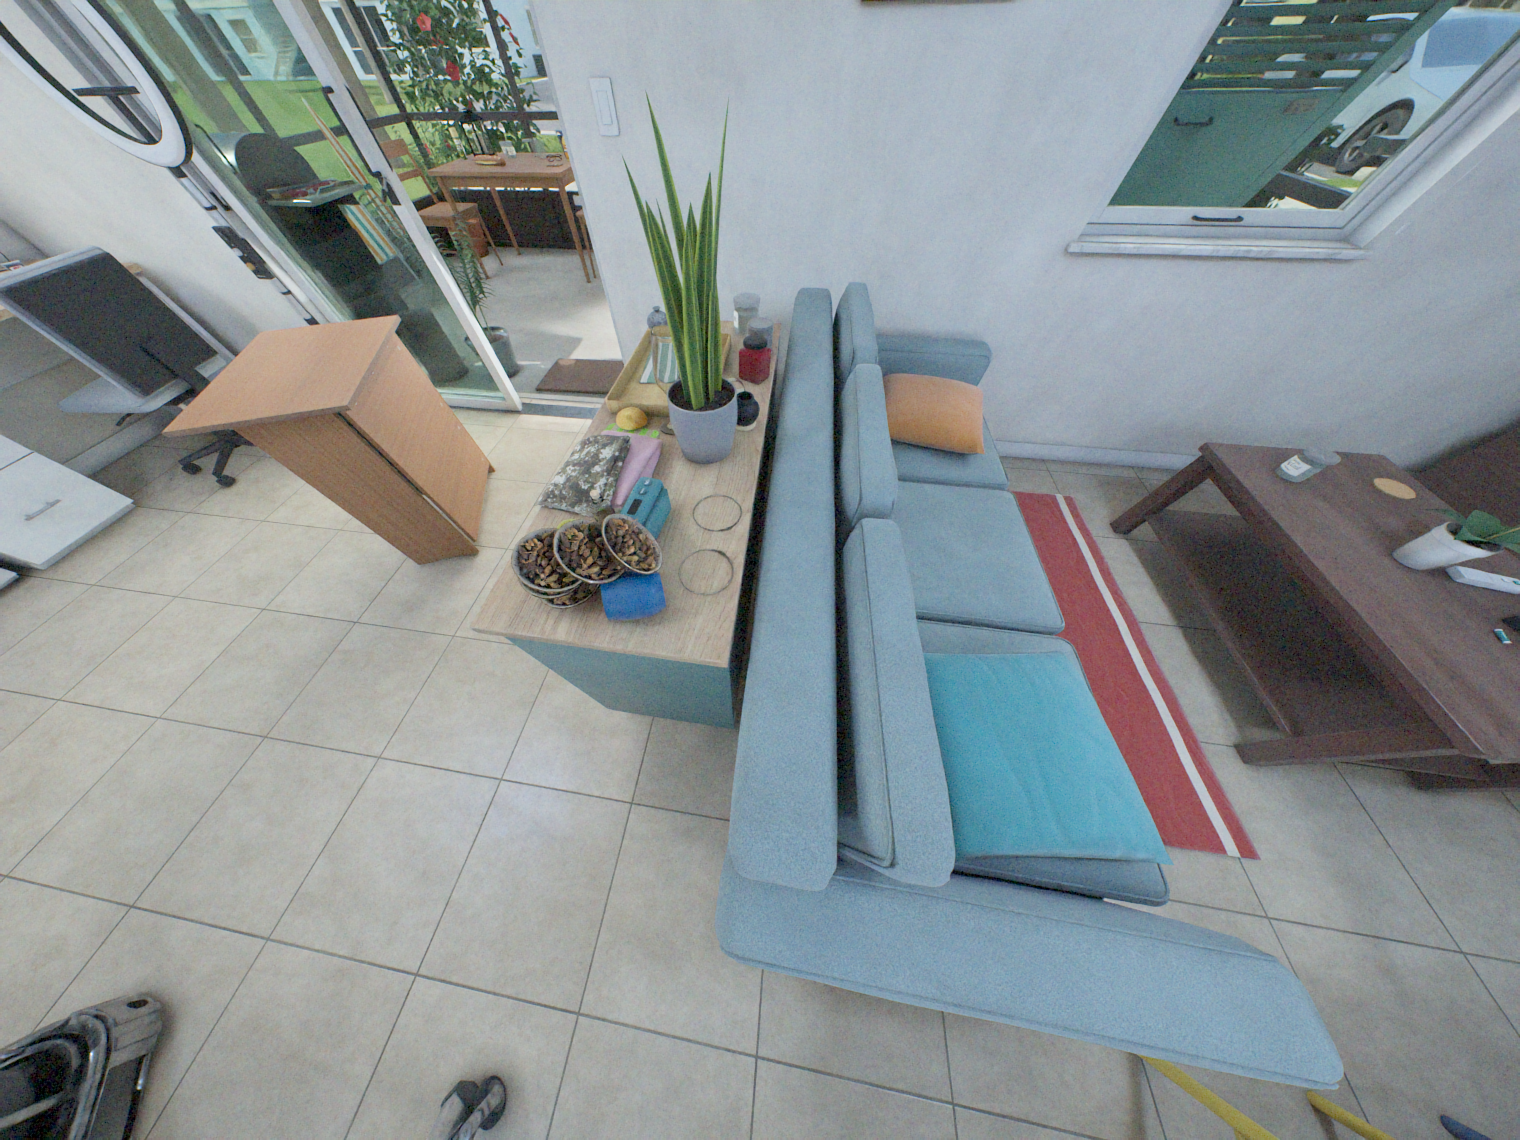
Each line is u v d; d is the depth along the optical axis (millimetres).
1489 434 1578
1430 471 1631
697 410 712
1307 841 1052
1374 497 1186
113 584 1622
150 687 1360
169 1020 896
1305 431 1676
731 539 687
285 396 1078
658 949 951
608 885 1024
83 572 1662
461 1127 725
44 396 1888
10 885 1045
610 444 782
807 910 545
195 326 1973
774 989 908
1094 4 914
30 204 1659
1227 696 1279
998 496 1242
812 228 1340
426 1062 852
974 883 637
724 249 1429
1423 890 990
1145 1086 816
